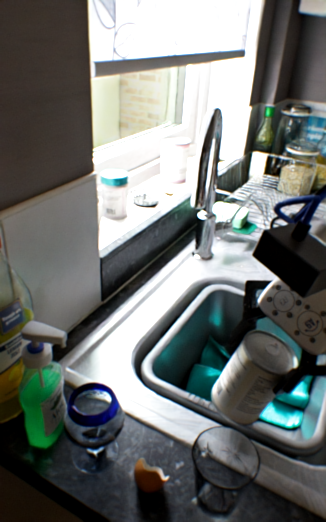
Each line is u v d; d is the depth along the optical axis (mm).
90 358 663
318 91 1369
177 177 1071
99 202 809
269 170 1489
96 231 699
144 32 707
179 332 752
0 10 429
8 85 465
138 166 1075
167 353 722
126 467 503
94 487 480
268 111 1264
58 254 625
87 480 486
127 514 456
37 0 465
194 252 967
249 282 535
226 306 886
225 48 1034
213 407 599
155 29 734
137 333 722
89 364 652
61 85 537
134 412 569
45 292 625
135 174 1036
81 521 512
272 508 470
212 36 950
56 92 533
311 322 462
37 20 473
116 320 739
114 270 788
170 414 578
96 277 743
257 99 1299
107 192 844
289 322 478
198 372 811
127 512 457
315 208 349
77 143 599
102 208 798
